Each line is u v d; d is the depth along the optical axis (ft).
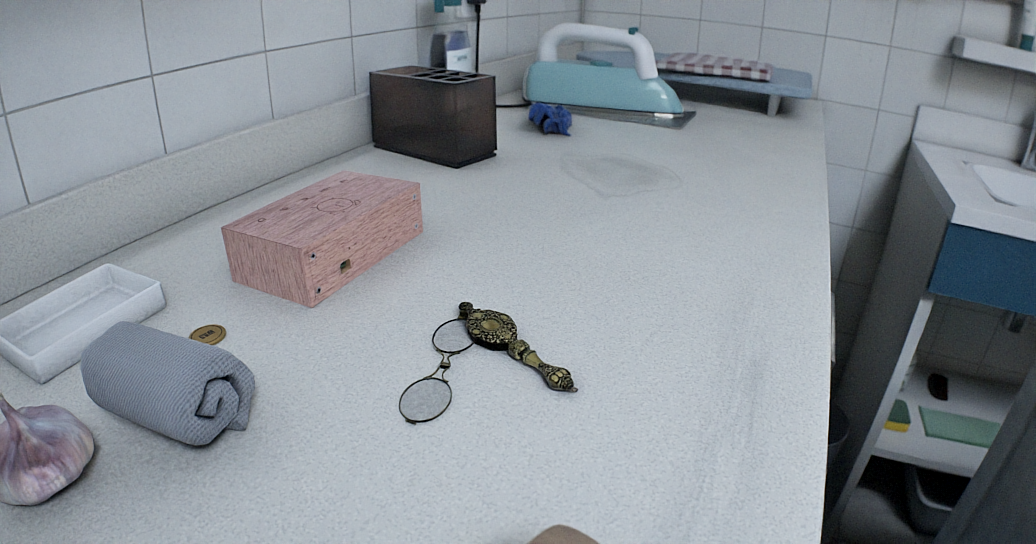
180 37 1.679
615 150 2.592
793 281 1.517
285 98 2.172
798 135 3.041
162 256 1.569
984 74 3.536
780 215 1.949
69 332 1.177
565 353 1.216
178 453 0.897
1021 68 3.141
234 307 1.334
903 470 4.496
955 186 2.925
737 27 4.232
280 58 2.096
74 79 1.388
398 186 1.648
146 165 1.638
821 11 3.908
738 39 4.267
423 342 1.238
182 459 0.886
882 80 3.905
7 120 1.233
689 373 1.157
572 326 1.309
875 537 3.939
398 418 1.021
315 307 1.350
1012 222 2.522
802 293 1.458
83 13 1.357
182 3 1.649
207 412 0.856
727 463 0.931
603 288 1.467
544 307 1.380
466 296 1.417
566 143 2.673
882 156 4.121
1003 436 1.846
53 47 1.303
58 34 1.306
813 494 0.860
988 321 4.176
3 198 1.267
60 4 1.285
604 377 1.145
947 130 3.783
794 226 1.864
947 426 3.822
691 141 2.790
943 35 3.573
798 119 3.431
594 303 1.400
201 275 1.473
